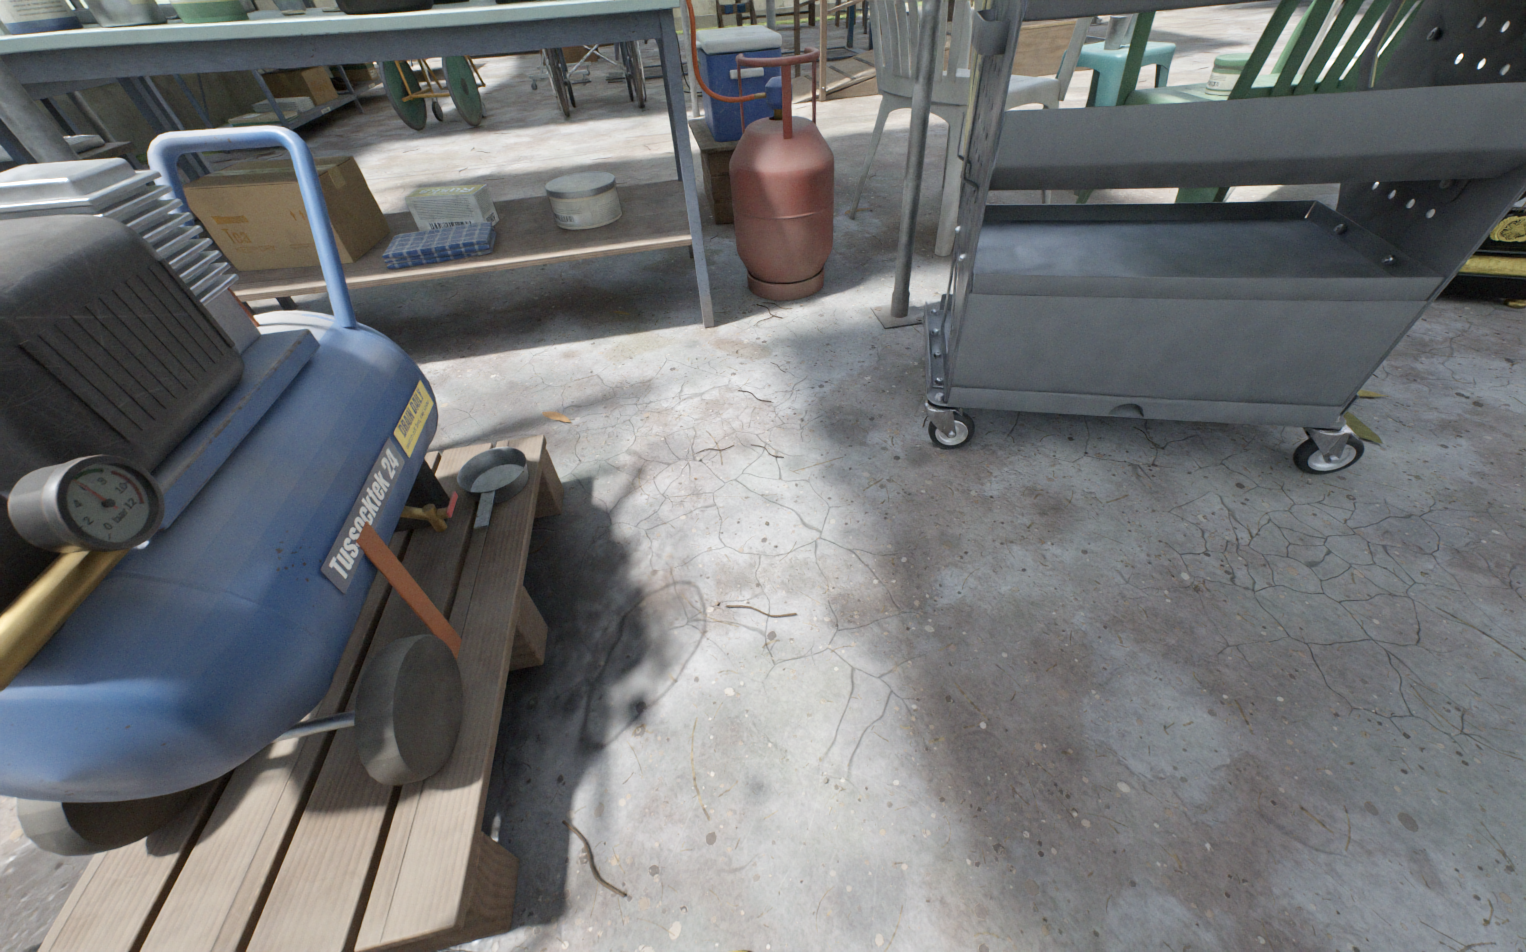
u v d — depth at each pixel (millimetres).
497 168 3175
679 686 845
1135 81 1630
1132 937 607
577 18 1156
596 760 772
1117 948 601
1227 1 675
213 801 638
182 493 454
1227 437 1173
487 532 907
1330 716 760
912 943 611
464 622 783
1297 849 656
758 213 1565
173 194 675
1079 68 4180
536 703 838
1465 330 1401
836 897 644
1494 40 795
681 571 1004
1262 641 842
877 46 1871
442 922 536
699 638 903
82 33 1035
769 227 1579
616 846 695
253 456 531
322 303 1953
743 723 798
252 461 527
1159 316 927
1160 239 1067
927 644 871
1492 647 819
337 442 603
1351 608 873
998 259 1047
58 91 1961
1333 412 977
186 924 551
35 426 382
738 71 1444
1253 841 663
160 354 456
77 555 386
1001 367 1041
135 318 442
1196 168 789
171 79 4220
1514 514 987
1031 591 929
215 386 503
